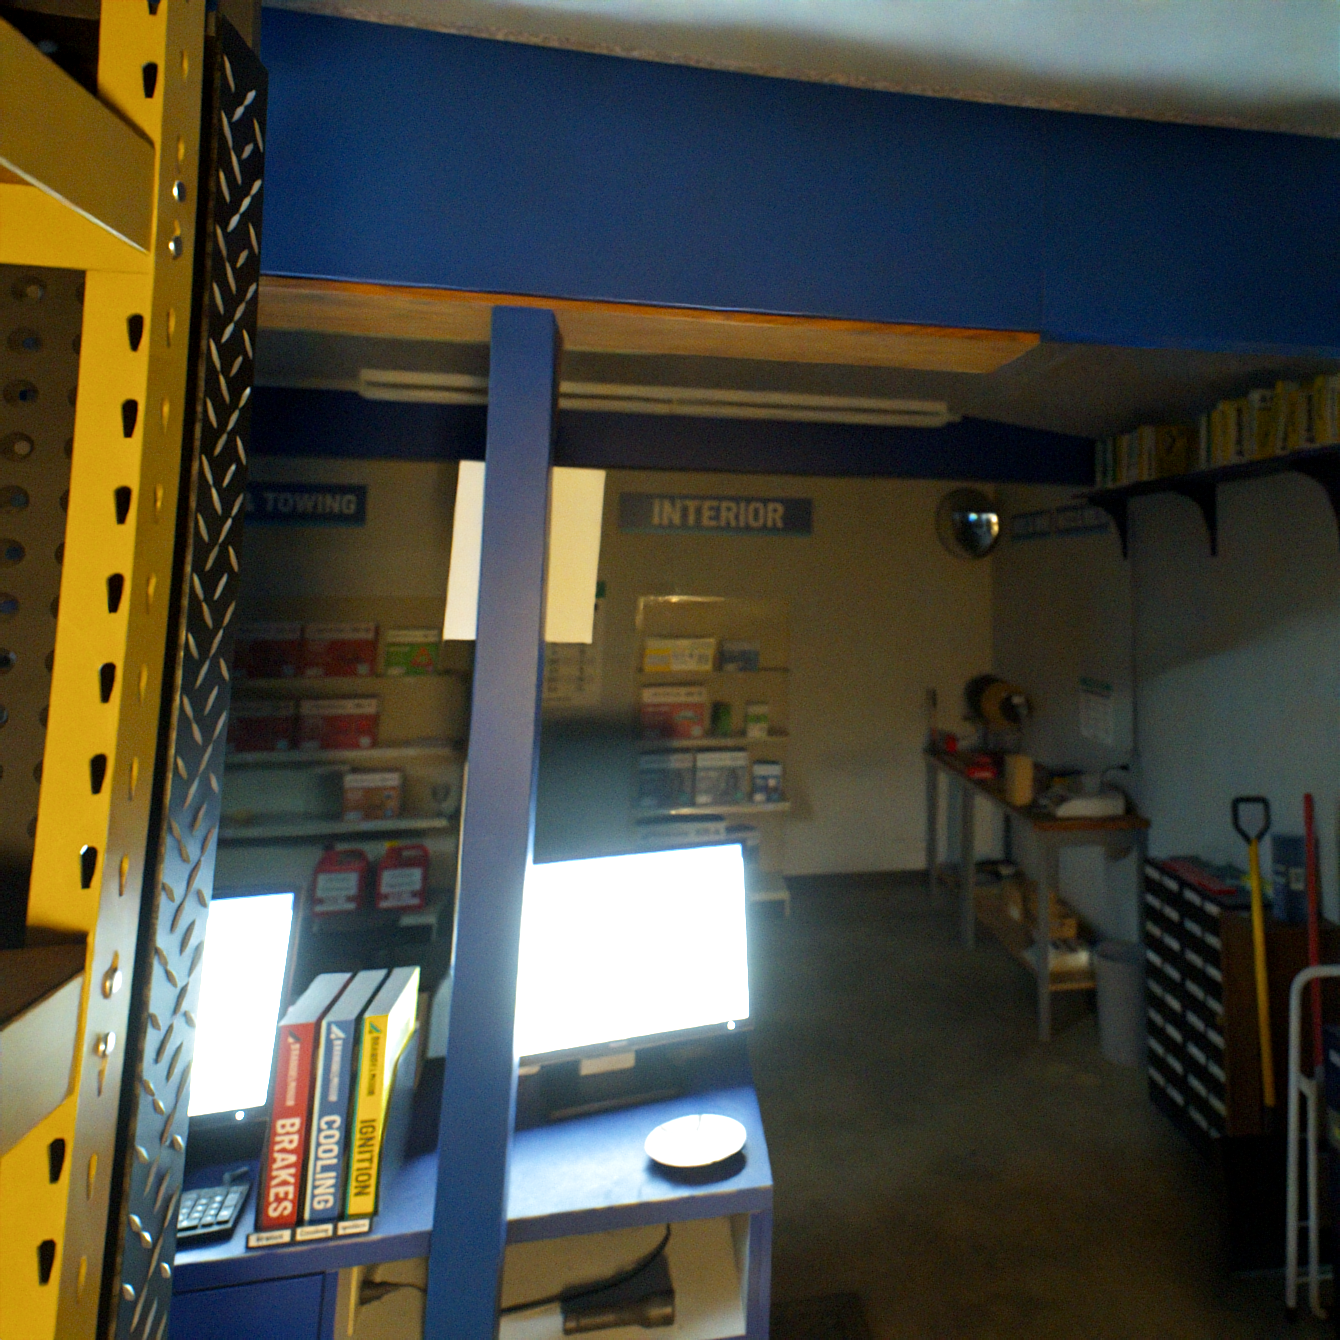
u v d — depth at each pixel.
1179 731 4.813
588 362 4.309
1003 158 1.925
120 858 0.473
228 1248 1.654
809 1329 3.043
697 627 6.990
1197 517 4.709
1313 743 3.860
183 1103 0.547
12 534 0.551
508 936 1.654
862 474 5.313
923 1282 3.246
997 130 1.927
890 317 1.856
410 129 1.711
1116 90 1.881
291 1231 1.663
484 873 1.654
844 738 7.212
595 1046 2.065
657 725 6.536
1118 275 1.956
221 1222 1.684
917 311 1.868
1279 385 3.677
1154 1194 3.719
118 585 0.559
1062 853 6.114
